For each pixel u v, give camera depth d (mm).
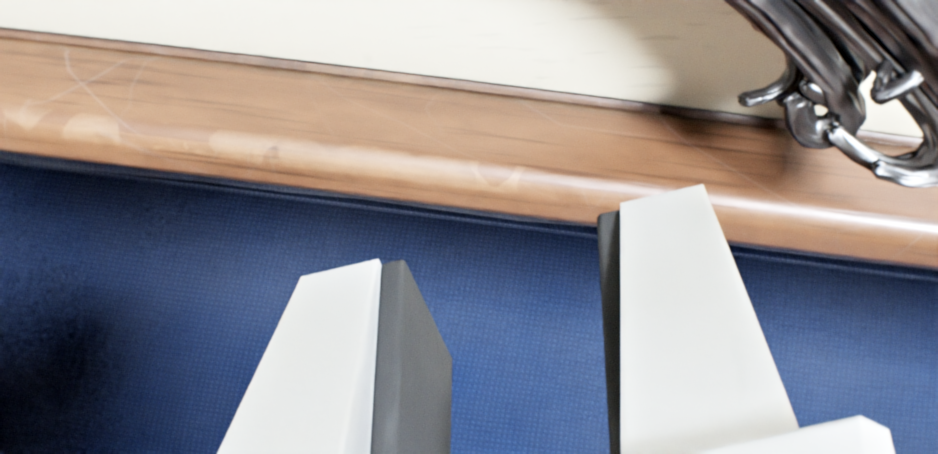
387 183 346
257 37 352
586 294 864
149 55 357
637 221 136
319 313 140
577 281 868
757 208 338
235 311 863
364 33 346
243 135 347
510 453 824
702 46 334
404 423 133
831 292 865
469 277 869
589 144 345
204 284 870
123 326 859
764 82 340
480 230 883
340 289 141
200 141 347
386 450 129
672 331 124
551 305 861
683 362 121
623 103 354
